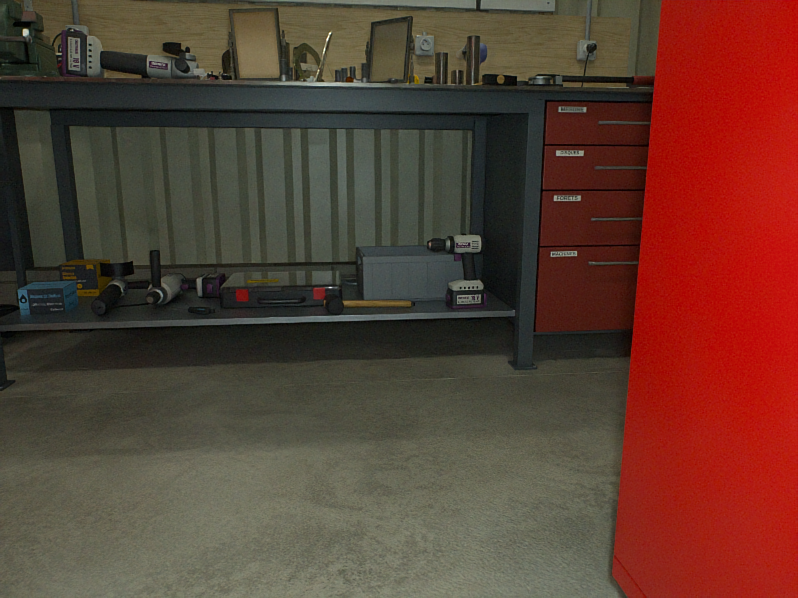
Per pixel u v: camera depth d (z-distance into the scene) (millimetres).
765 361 457
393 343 2285
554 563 993
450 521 1113
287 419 1576
